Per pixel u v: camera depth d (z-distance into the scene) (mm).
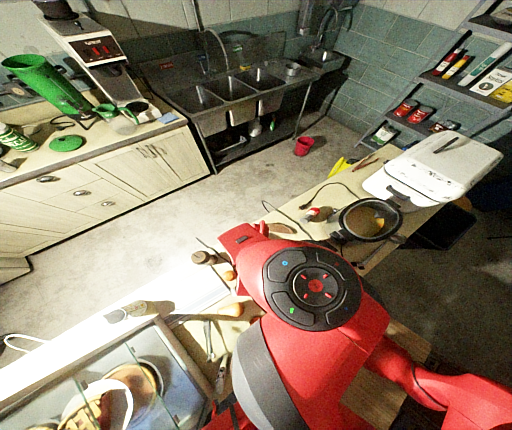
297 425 104
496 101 1361
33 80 813
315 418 108
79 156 1032
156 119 1195
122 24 1007
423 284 1612
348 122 2555
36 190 1078
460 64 1380
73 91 929
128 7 968
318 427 108
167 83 1373
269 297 98
